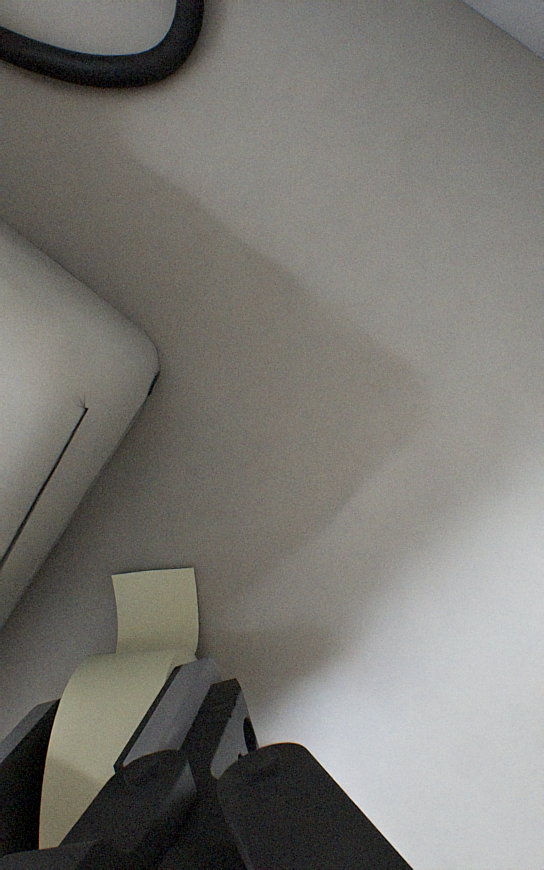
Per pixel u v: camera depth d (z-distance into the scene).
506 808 0.168
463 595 0.164
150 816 0.089
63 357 0.108
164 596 0.169
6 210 0.164
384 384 0.161
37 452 0.112
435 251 0.157
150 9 0.157
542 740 0.166
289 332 0.161
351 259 0.159
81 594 0.171
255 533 0.166
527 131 0.153
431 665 0.166
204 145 0.159
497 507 0.161
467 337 0.158
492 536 0.162
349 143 0.156
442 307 0.158
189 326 0.163
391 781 0.170
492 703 0.166
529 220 0.155
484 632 0.164
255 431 0.164
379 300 0.159
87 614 0.172
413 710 0.167
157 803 0.091
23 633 0.173
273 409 0.163
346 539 0.165
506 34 0.152
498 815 0.168
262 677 0.170
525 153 0.154
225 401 0.164
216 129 0.158
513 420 0.159
